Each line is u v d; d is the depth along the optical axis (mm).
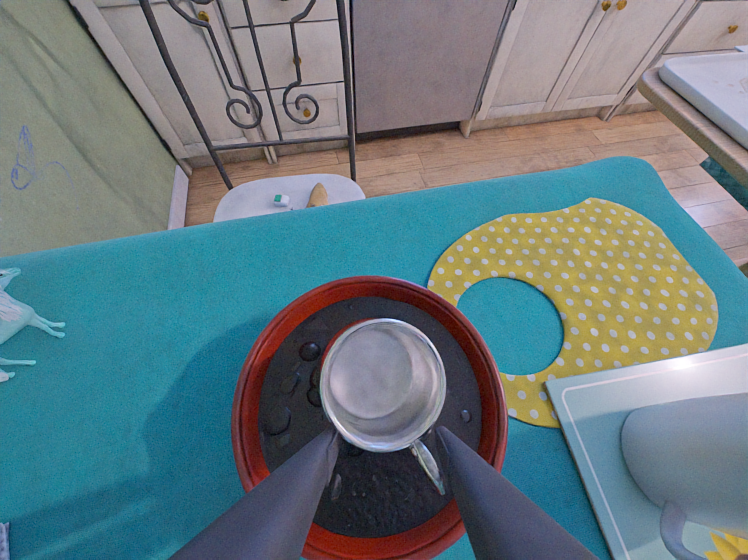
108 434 228
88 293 281
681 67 437
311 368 213
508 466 225
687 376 254
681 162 1541
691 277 307
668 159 1550
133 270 289
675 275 308
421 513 174
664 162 1537
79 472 215
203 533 74
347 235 317
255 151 1425
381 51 1118
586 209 350
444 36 1121
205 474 217
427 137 1578
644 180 363
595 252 321
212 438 229
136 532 200
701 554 196
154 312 278
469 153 1525
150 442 226
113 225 852
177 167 1305
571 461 227
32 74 672
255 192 742
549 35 1199
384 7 1000
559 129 1645
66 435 227
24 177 612
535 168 1484
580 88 1455
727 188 379
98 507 206
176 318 276
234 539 71
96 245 300
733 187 373
